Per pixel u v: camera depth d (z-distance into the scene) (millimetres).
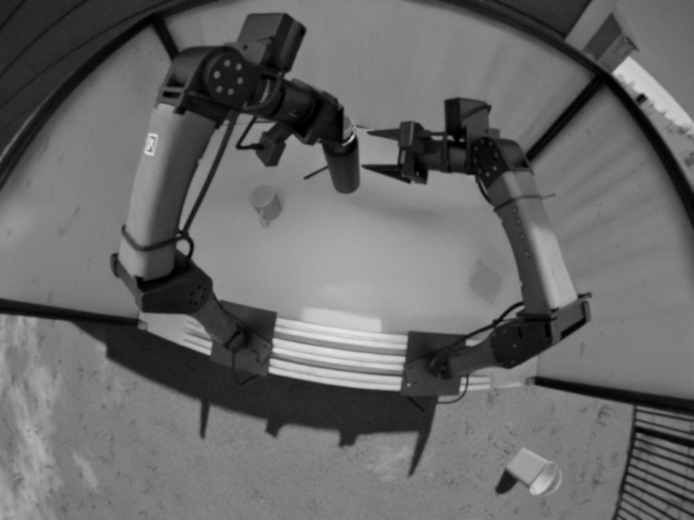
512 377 590
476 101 249
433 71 547
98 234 433
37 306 232
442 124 767
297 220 734
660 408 145
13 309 178
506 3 275
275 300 661
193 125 147
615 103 286
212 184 778
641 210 268
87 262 400
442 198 770
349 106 769
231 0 342
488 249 718
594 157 407
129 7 281
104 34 331
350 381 563
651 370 199
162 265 194
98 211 417
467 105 251
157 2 300
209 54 113
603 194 389
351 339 596
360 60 563
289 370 572
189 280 230
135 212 158
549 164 631
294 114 253
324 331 602
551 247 188
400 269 694
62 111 225
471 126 253
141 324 593
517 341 211
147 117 498
